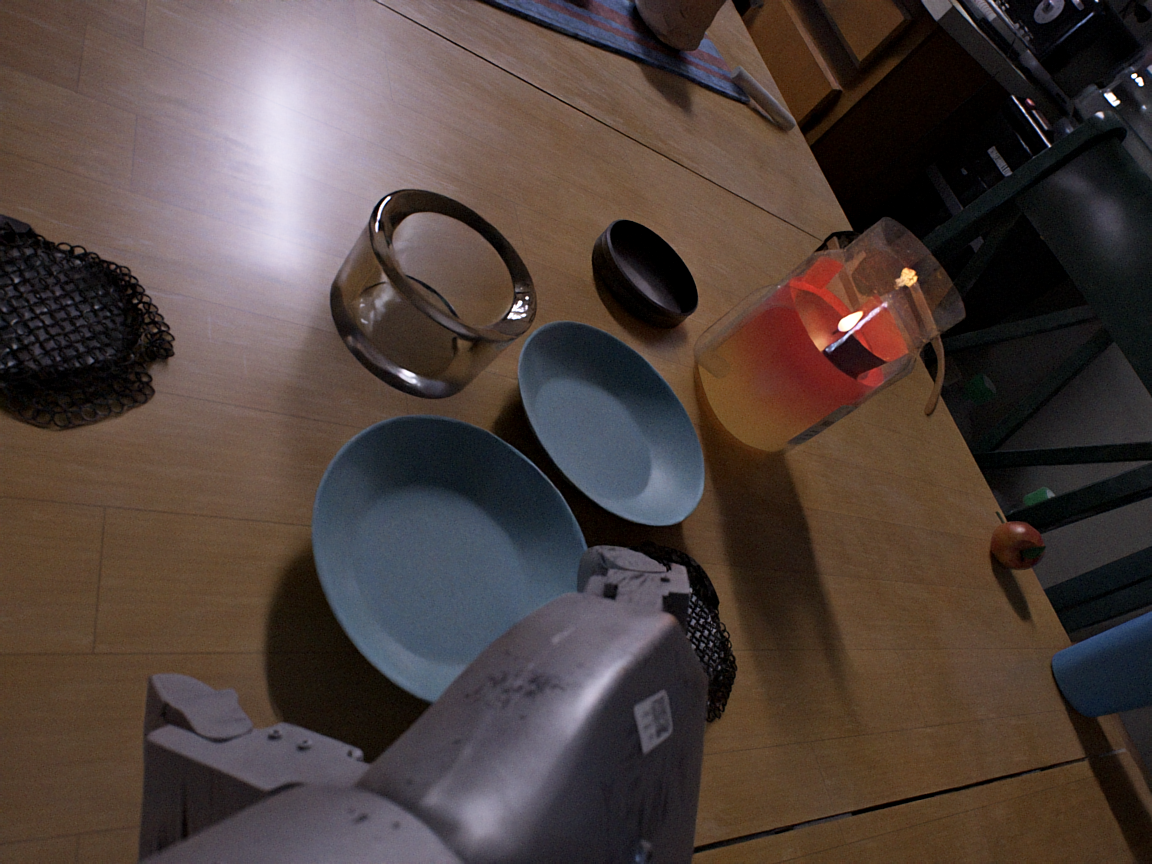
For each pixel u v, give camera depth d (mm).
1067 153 1053
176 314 295
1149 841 560
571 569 328
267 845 96
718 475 463
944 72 1705
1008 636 592
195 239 318
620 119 646
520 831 115
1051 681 597
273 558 269
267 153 370
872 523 551
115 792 208
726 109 833
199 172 338
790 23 1881
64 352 256
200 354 292
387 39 488
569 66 638
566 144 563
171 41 369
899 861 385
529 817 117
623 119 650
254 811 107
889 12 1671
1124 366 1793
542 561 331
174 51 367
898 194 1876
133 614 233
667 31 772
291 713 246
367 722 259
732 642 393
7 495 229
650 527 400
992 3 1691
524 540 333
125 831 205
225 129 361
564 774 123
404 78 476
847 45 1745
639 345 484
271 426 295
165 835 153
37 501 233
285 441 295
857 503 553
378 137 429
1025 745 522
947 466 694
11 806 194
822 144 1807
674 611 201
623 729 136
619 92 675
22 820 194
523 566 329
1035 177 1072
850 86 1743
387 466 306
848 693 431
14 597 217
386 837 101
